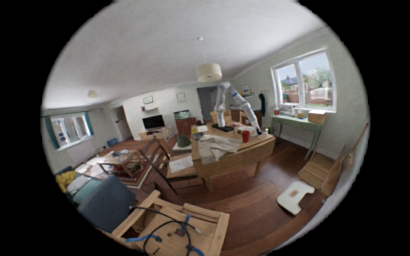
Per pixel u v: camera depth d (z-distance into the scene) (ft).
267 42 2.432
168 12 0.807
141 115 9.733
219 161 1.794
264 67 4.956
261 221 0.760
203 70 2.652
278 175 2.273
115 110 9.724
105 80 3.112
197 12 1.002
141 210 0.484
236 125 3.551
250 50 3.571
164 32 1.722
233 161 1.879
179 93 9.994
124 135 11.095
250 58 4.678
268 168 2.897
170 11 0.785
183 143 4.239
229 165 1.893
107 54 1.418
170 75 6.652
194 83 10.070
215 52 3.975
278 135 5.461
